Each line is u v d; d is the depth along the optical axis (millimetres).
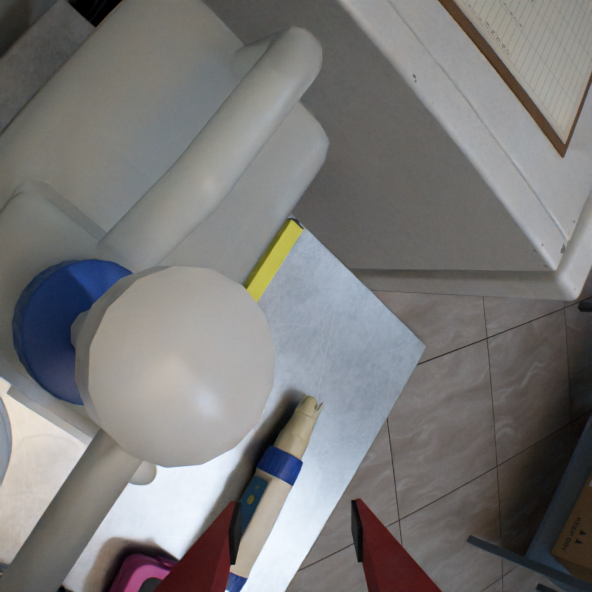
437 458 1704
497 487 1858
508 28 548
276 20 508
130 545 479
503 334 1833
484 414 1803
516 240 594
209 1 532
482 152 535
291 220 515
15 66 417
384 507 1606
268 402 544
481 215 593
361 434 601
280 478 512
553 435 2007
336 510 1521
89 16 500
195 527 509
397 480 1626
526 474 1937
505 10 546
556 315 1980
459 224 629
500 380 1835
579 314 2057
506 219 575
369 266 841
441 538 1734
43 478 440
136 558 460
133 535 480
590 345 2106
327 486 582
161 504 492
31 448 435
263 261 504
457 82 518
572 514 1719
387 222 710
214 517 519
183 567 198
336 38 489
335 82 541
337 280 578
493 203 565
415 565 196
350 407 592
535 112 573
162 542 494
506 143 554
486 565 1857
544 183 587
